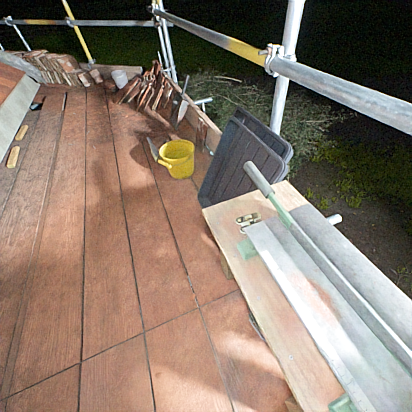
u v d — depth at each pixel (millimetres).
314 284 421
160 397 678
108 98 2439
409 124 419
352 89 508
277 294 484
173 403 666
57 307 890
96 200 1310
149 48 16024
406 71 8823
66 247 1090
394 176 4707
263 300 478
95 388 706
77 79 2878
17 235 1166
